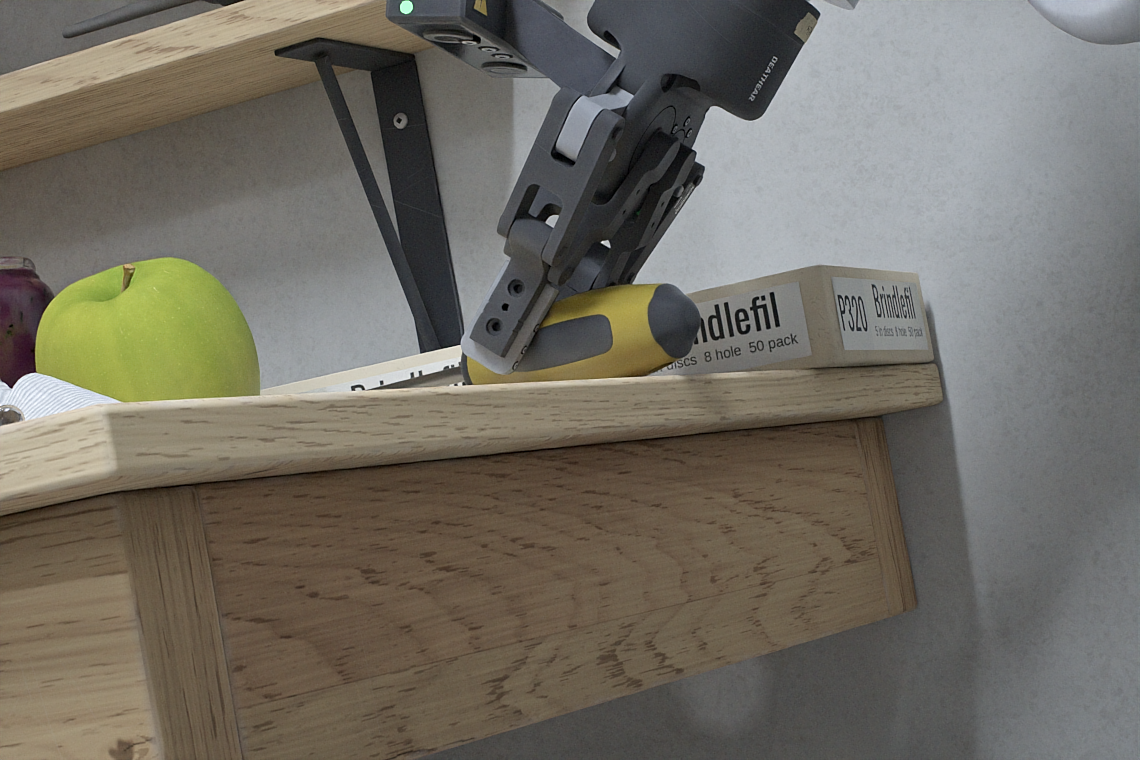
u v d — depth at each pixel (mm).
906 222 1188
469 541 838
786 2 937
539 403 833
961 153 1175
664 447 981
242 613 721
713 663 983
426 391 772
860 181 1198
